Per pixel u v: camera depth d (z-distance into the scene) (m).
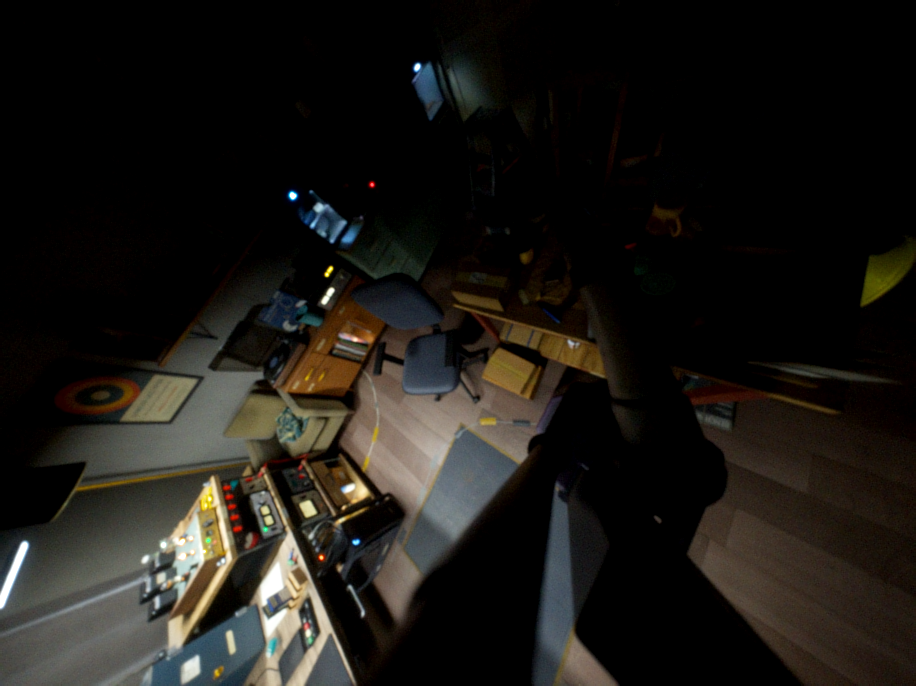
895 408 0.862
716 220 0.640
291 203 1.426
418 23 1.713
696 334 0.564
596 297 0.351
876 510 0.803
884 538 0.777
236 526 1.052
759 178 1.054
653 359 0.307
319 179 1.778
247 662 0.844
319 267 1.657
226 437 1.643
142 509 1.369
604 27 1.149
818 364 0.424
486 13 1.525
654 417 0.292
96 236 1.115
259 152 1.473
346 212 1.921
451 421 1.672
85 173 1.036
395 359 1.488
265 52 1.362
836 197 0.479
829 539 0.822
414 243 2.142
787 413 0.975
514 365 1.243
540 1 1.383
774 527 0.883
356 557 1.200
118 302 1.224
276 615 0.925
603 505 0.296
